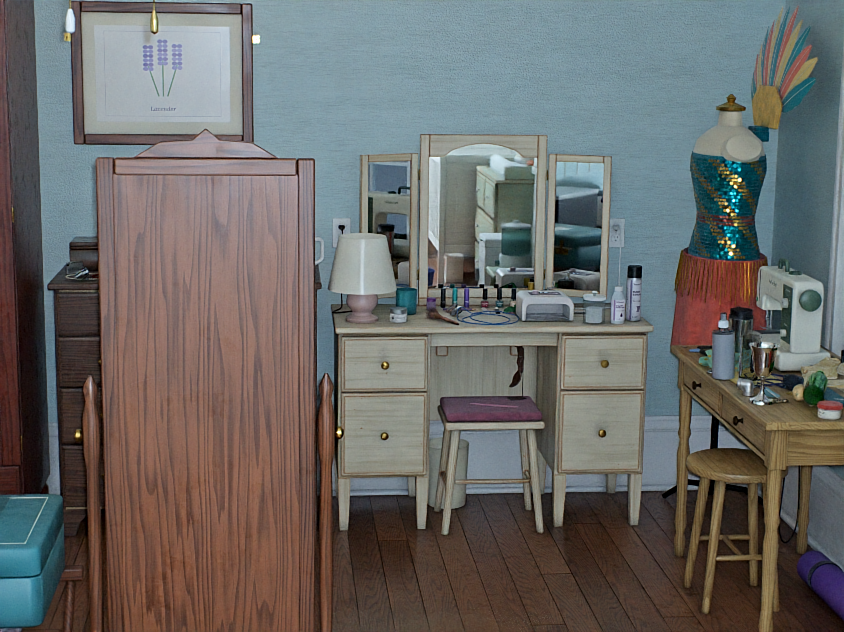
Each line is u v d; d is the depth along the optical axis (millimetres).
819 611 4823
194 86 5630
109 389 3423
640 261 5928
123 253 3372
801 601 4906
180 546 3509
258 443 3481
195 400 3449
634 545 5419
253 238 3393
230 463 3484
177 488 3483
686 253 5562
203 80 5629
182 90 5629
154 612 3533
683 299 5589
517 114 5776
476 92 5746
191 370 3435
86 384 3420
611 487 6022
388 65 5696
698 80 5818
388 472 5486
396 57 5693
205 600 3539
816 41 5461
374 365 5408
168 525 3497
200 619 3546
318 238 5391
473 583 5027
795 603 4888
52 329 5761
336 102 5703
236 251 3395
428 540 5444
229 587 3539
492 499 5929
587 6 5726
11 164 5041
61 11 5548
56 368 5322
